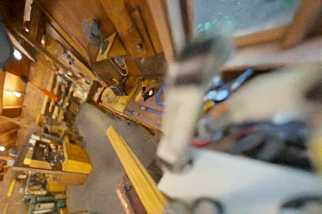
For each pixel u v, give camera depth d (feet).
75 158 9.916
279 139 1.135
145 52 2.659
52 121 19.542
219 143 1.913
